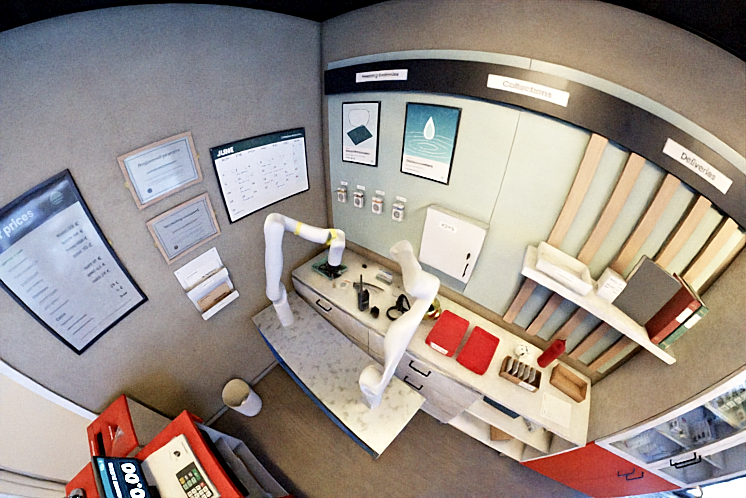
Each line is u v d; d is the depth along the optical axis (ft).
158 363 2.880
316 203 4.850
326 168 4.416
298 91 2.882
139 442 1.765
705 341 0.962
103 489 0.697
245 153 2.843
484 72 1.695
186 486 1.532
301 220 4.739
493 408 3.757
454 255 3.474
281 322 4.364
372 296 4.444
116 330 2.024
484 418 3.620
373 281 4.759
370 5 1.686
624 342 2.240
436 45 1.812
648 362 1.872
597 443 2.142
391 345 2.529
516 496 3.621
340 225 5.147
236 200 3.172
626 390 2.107
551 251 2.475
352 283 4.682
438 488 4.010
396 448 4.781
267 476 3.372
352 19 1.953
